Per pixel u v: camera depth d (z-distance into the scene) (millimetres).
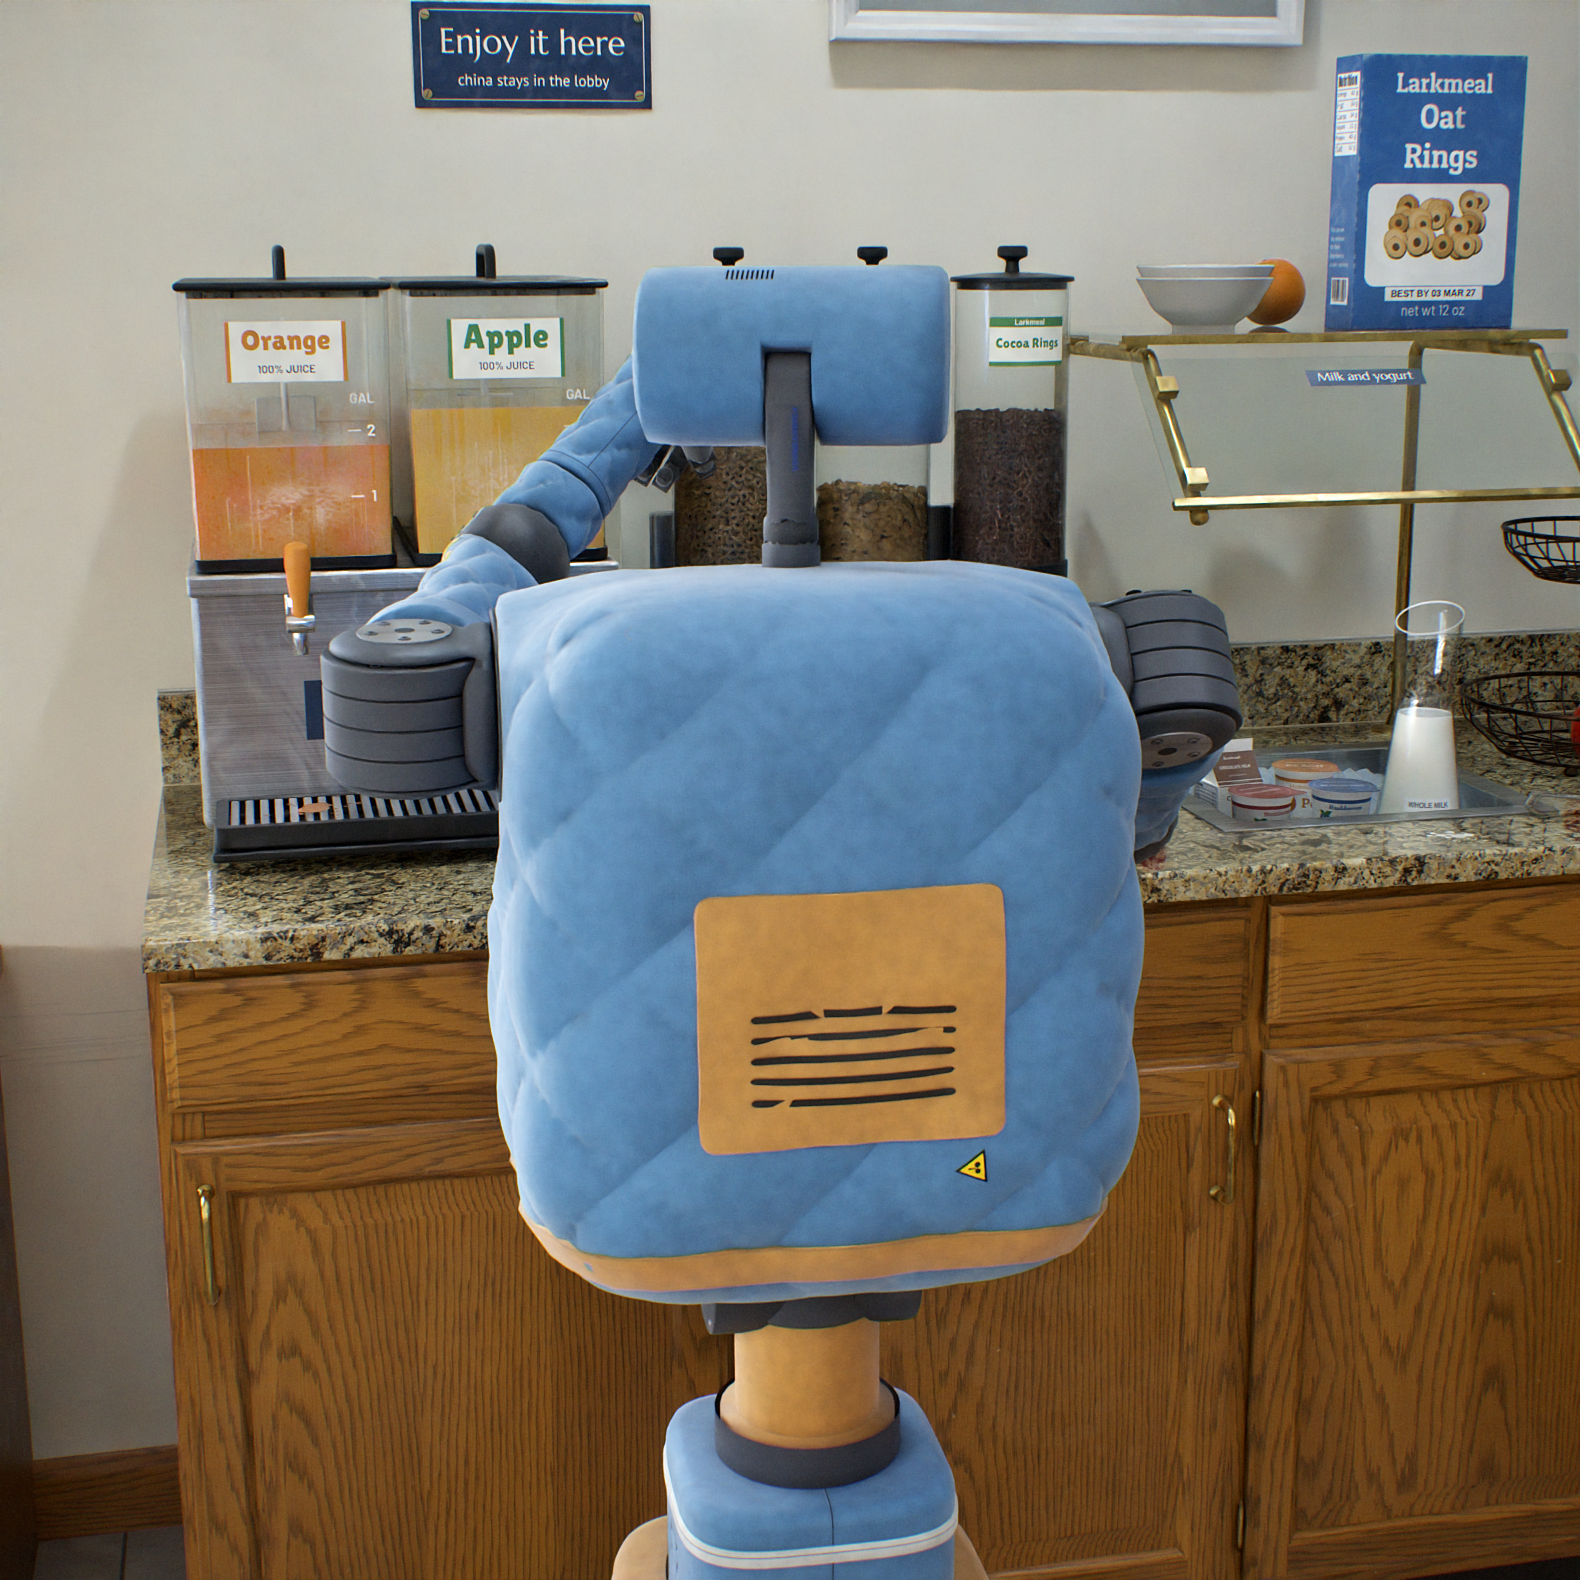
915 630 1404
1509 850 2334
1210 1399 2416
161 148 2524
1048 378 2797
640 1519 2302
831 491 2479
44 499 2574
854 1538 1554
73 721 2632
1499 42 2831
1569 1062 2424
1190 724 1558
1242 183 2798
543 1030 1406
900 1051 1406
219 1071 2112
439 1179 2187
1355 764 2792
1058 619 1435
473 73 2574
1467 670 2970
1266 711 2920
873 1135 1415
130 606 2619
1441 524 2951
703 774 1366
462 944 2115
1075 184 2754
